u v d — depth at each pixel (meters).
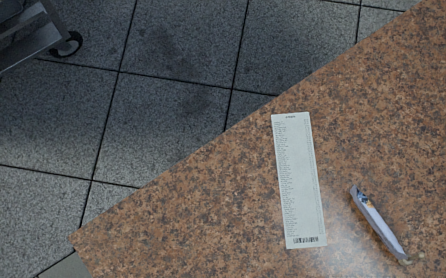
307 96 1.138
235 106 1.896
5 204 1.813
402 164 1.095
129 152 1.857
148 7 2.009
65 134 1.877
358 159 1.099
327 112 1.128
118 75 1.947
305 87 1.144
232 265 1.045
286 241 1.056
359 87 1.142
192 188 1.088
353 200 1.076
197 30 1.980
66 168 1.844
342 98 1.136
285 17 1.989
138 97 1.911
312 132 1.117
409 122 1.119
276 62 1.940
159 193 1.086
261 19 1.988
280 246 1.054
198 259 1.049
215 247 1.055
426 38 1.171
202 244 1.057
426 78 1.145
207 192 1.085
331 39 1.962
